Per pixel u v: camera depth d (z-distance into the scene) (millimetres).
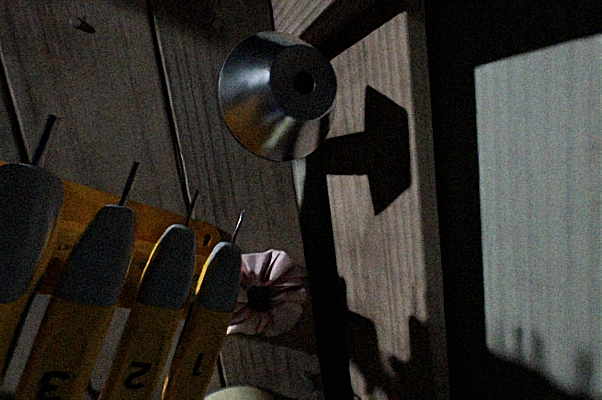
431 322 246
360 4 229
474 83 244
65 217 264
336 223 350
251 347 342
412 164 227
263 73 181
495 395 282
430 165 230
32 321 264
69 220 265
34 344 117
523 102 217
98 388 289
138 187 285
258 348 346
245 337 339
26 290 108
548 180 214
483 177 252
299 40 194
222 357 331
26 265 103
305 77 194
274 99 181
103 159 272
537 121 212
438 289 246
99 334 124
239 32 304
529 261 235
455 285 295
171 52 284
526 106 216
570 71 192
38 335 117
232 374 337
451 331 324
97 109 267
